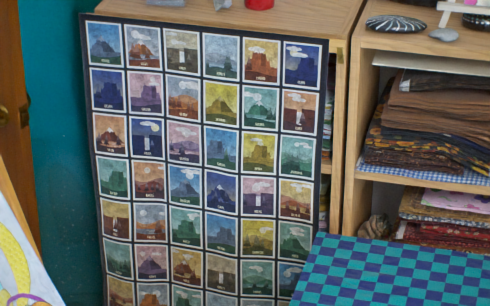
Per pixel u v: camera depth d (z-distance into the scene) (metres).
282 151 2.542
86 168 2.998
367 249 2.437
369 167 2.542
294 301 2.281
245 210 2.627
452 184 2.505
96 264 3.103
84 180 3.013
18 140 2.740
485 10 2.383
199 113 2.546
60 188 3.040
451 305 2.270
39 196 3.066
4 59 2.651
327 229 2.680
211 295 2.762
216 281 2.739
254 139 2.542
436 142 2.467
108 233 2.748
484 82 2.410
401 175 2.518
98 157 2.663
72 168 3.008
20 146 2.746
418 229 2.597
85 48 2.541
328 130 2.536
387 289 2.316
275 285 2.713
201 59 2.487
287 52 2.428
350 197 2.579
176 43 2.486
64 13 2.846
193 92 2.529
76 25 2.850
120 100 2.581
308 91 2.458
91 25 2.512
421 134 2.471
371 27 2.407
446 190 2.593
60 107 2.948
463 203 2.547
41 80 2.932
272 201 2.608
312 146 2.518
